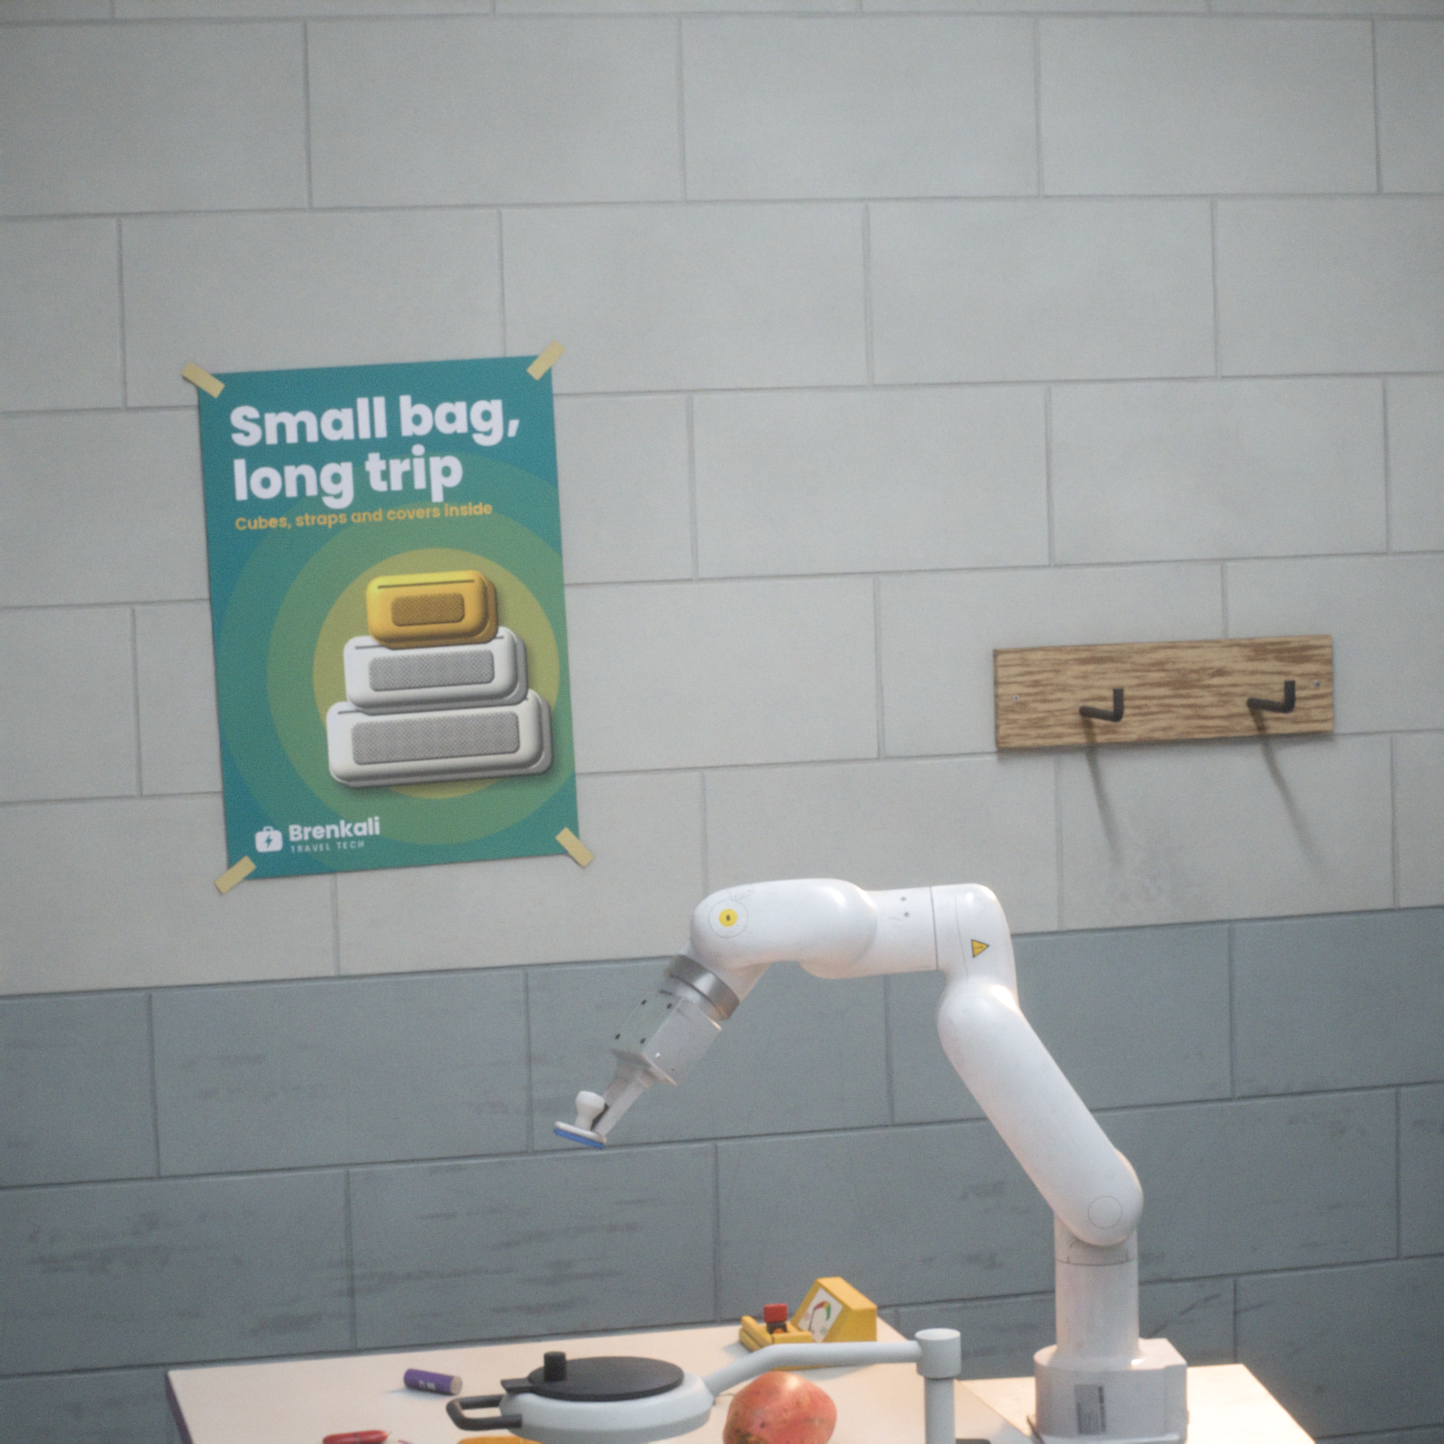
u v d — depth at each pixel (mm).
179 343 4361
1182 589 4659
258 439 4385
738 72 4493
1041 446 4607
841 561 4557
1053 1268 4673
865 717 4576
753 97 4499
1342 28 4665
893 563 4572
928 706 4593
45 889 4363
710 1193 4567
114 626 4363
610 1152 4535
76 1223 4393
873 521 4564
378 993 4459
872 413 4555
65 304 4328
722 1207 4571
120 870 4381
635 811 4518
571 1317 4536
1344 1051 4745
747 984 3579
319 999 4444
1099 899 4658
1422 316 4712
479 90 4423
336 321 4401
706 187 4493
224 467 4378
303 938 4435
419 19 4402
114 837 4377
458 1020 4483
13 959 4359
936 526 4582
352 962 4450
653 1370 2595
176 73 4341
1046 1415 3597
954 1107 4631
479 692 4462
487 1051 4494
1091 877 4654
